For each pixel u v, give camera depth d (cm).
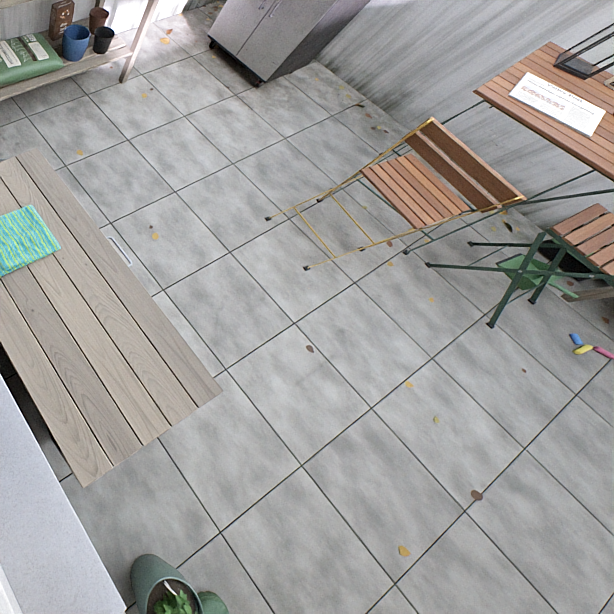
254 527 130.7
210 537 128.7
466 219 196.4
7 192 122.3
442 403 153.1
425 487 139.0
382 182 145.9
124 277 110.8
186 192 194.9
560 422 152.1
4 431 65.1
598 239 138.9
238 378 153.4
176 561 125.3
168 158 204.8
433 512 135.5
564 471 143.9
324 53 243.8
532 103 128.8
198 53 247.4
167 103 224.2
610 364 164.4
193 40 253.1
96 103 221.1
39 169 127.3
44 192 123.1
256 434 144.2
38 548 58.0
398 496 137.2
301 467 140.0
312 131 219.8
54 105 218.6
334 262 180.7
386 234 189.5
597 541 134.0
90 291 108.2
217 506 132.9
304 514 133.2
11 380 148.6
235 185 198.7
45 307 105.3
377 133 221.9
